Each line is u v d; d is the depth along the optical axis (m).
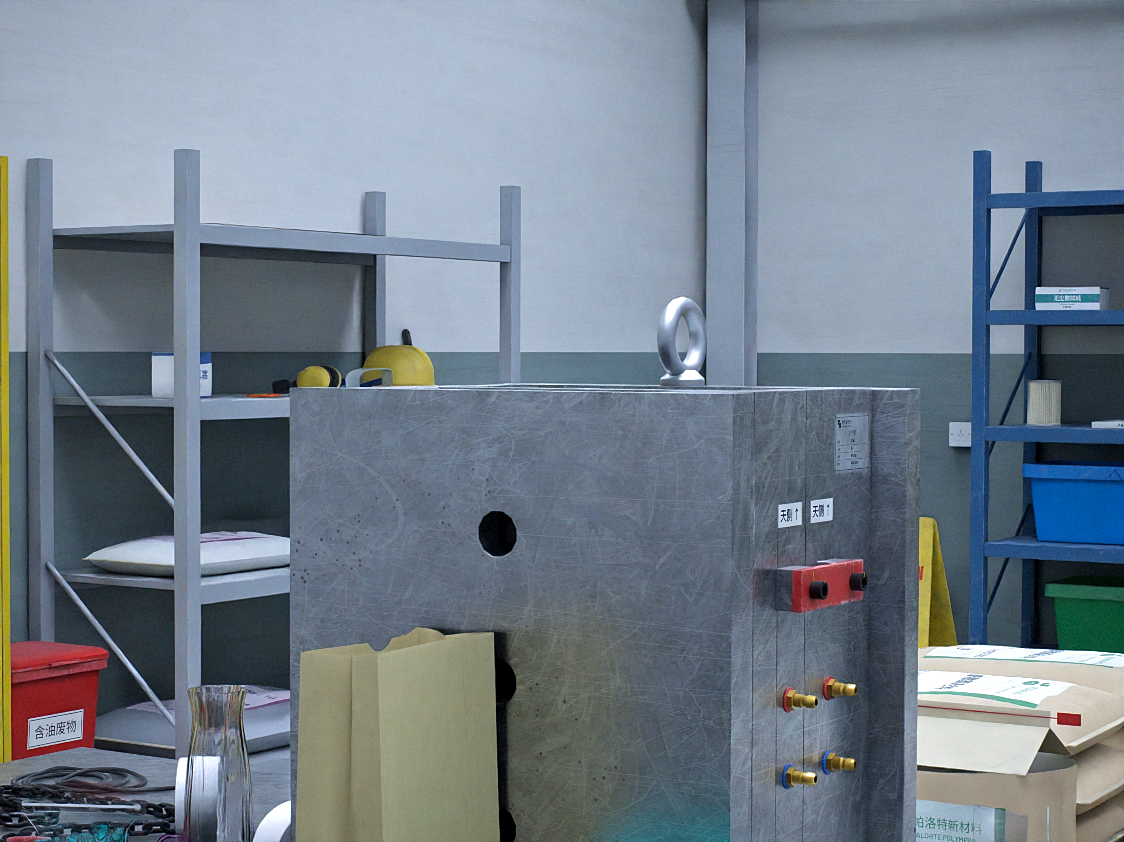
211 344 6.486
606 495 2.070
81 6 6.011
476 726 2.093
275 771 5.890
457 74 7.501
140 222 6.224
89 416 6.069
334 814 1.989
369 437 2.212
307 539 2.256
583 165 8.186
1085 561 7.607
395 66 7.208
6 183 5.174
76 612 6.041
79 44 6.008
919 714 4.227
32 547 5.862
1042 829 4.015
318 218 6.891
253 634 6.667
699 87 8.911
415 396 2.181
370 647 2.099
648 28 8.563
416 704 2.002
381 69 7.146
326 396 2.239
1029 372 8.220
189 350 5.570
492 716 2.122
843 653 2.299
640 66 8.518
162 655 6.333
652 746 2.051
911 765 2.352
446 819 2.044
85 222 6.043
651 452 2.044
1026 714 4.115
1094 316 7.569
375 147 7.128
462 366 7.558
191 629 5.596
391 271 7.213
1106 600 7.689
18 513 5.854
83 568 6.061
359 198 7.063
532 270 7.912
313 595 2.254
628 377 8.484
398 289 7.246
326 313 6.934
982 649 5.306
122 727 5.867
